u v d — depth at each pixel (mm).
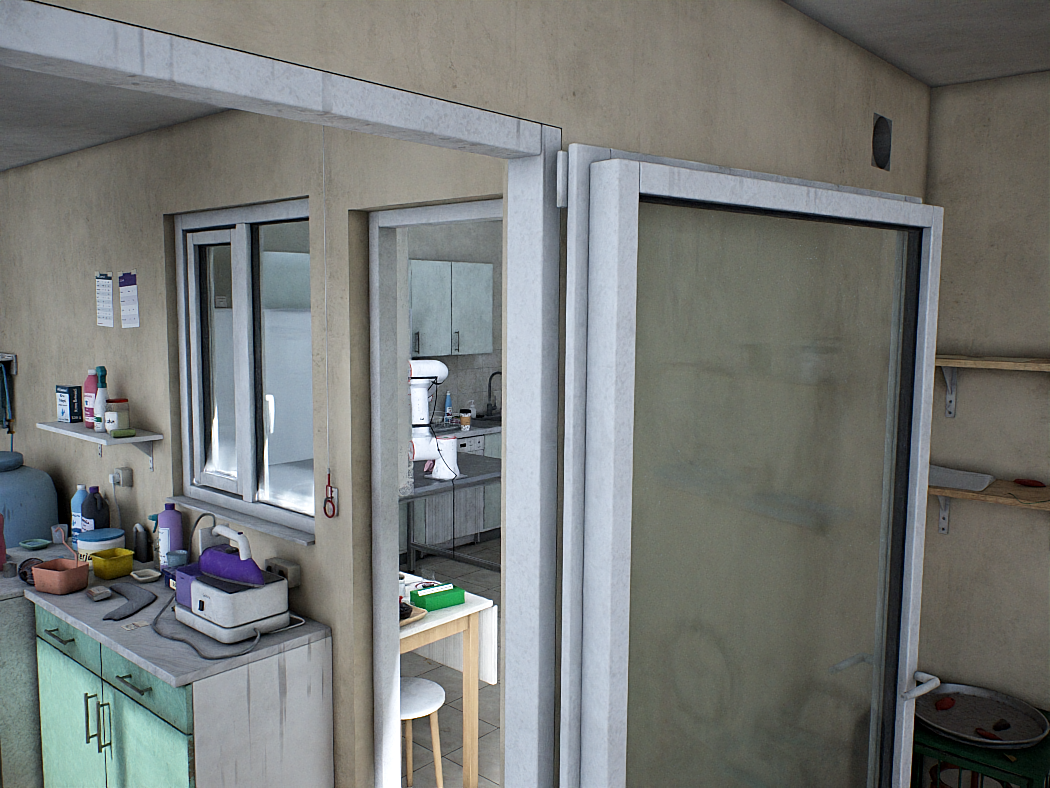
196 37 880
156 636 2579
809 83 1911
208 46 890
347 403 2535
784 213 1498
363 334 2542
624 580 1304
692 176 1318
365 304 2539
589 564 1319
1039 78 2313
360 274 2518
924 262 1787
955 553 2538
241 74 919
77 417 3604
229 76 909
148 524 3444
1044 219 2329
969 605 2523
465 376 7271
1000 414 2433
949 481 2391
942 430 2537
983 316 2444
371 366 2561
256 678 2483
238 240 2933
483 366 7421
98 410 3331
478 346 6888
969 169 2440
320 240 2564
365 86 1038
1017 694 2456
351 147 2438
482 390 7434
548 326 1319
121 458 3563
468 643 3223
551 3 1270
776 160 1824
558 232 1320
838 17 1887
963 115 2440
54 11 781
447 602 3164
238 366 3014
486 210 2210
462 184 2162
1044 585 2391
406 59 1080
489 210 2203
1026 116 2339
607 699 1306
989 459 2460
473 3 1156
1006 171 2380
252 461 2991
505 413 1428
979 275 2443
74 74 844
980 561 2495
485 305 6913
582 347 1292
